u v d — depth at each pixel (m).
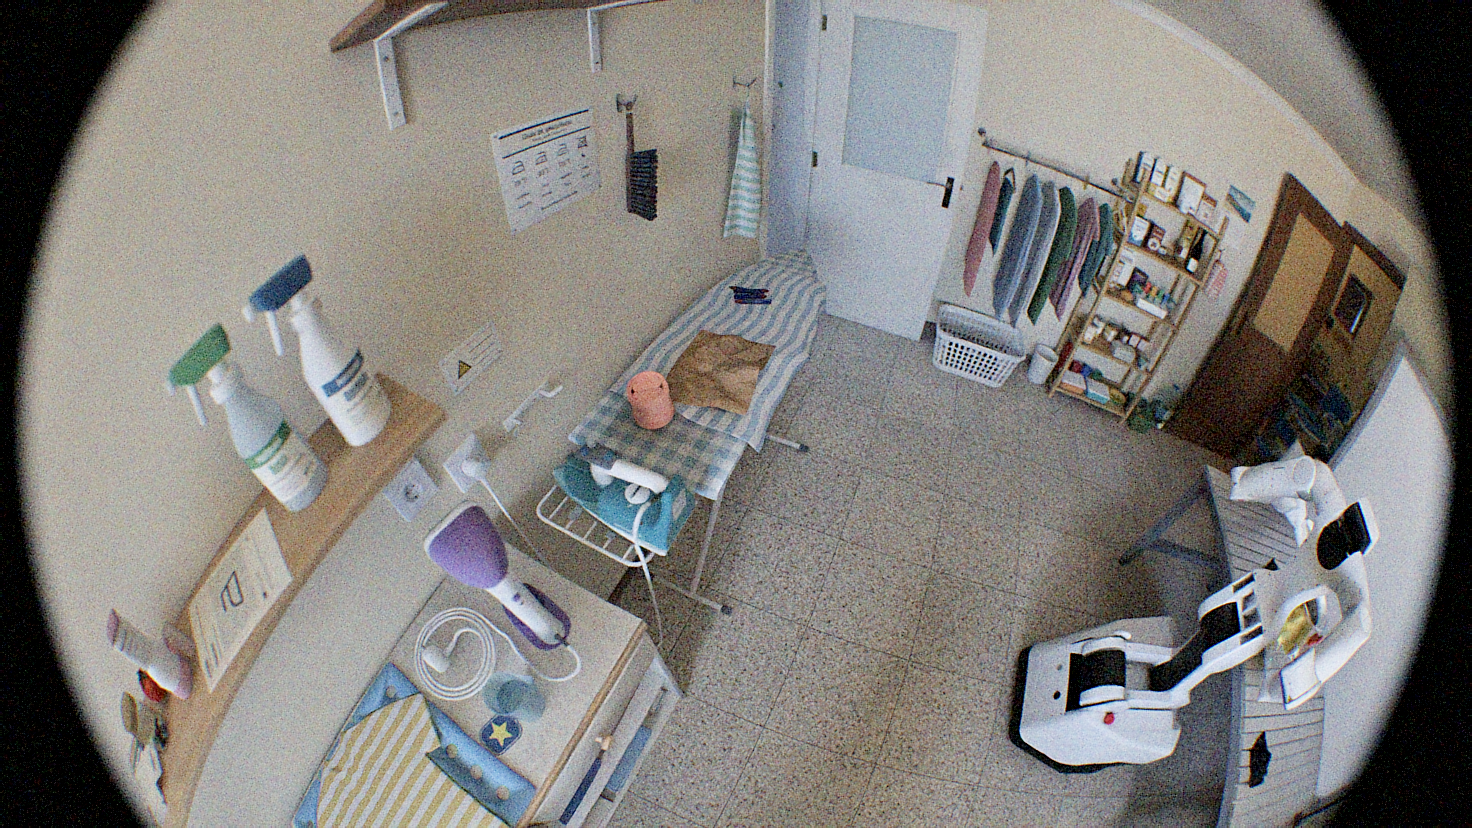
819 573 1.648
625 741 0.894
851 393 2.355
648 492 0.768
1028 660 1.232
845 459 2.042
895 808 1.010
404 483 0.603
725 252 1.547
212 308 0.245
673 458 0.917
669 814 1.022
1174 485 1.842
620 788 0.992
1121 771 0.893
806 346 1.213
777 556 1.702
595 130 0.759
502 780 0.480
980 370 2.374
